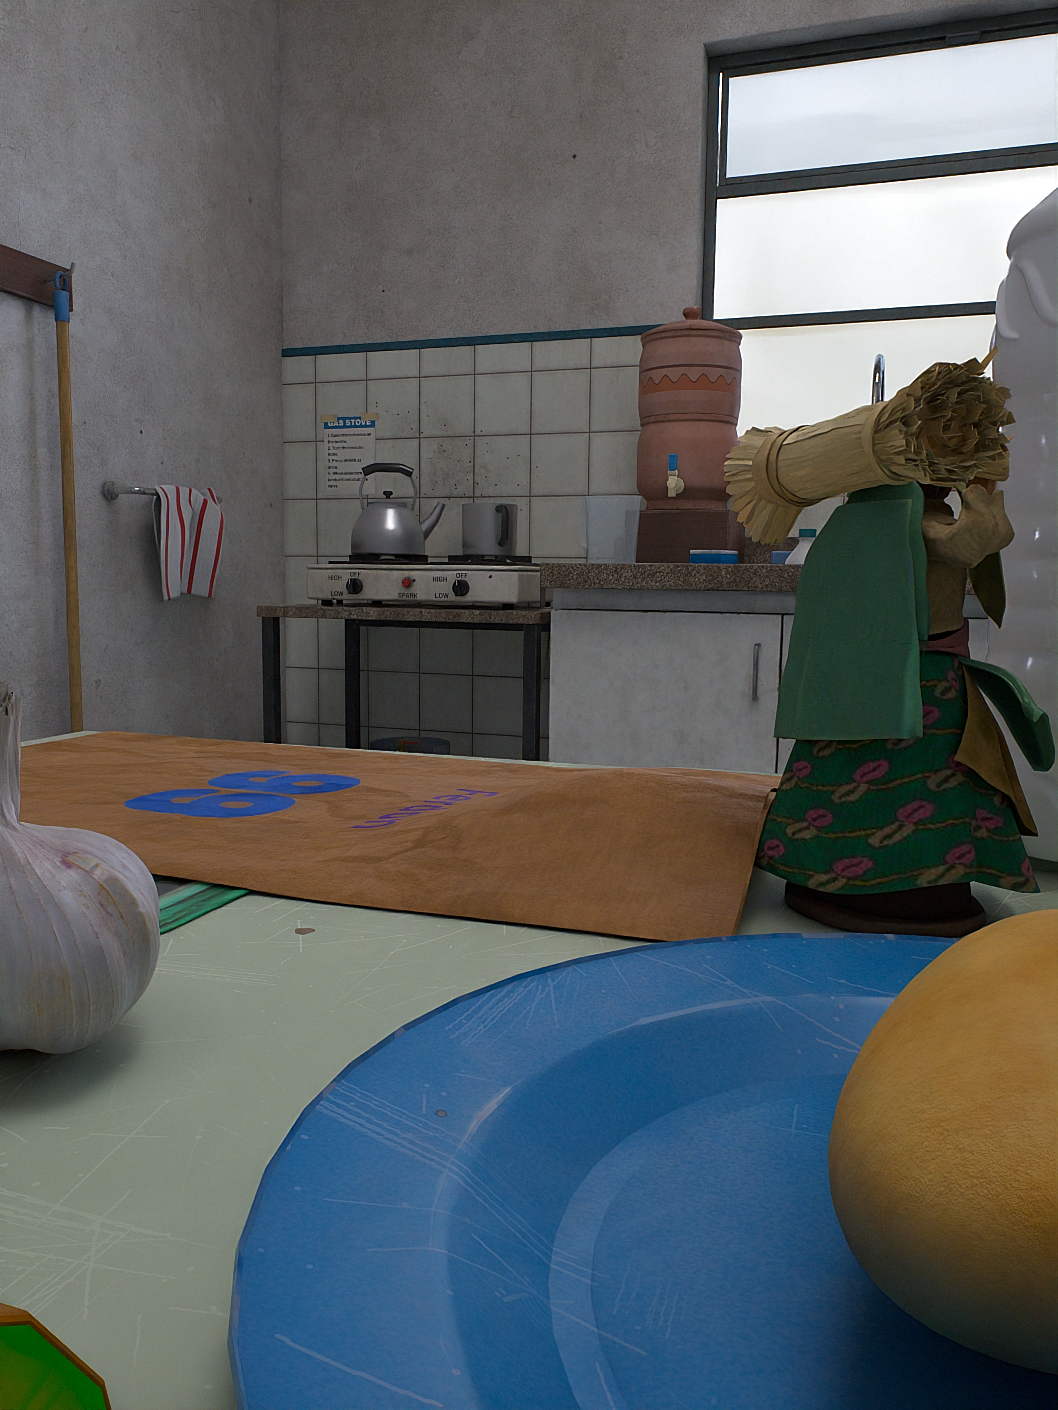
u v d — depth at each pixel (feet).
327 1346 0.384
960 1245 0.333
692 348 7.593
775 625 6.716
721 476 7.745
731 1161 0.591
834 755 1.032
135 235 7.735
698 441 7.660
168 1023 0.796
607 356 8.602
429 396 9.128
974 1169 0.341
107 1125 0.648
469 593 7.864
